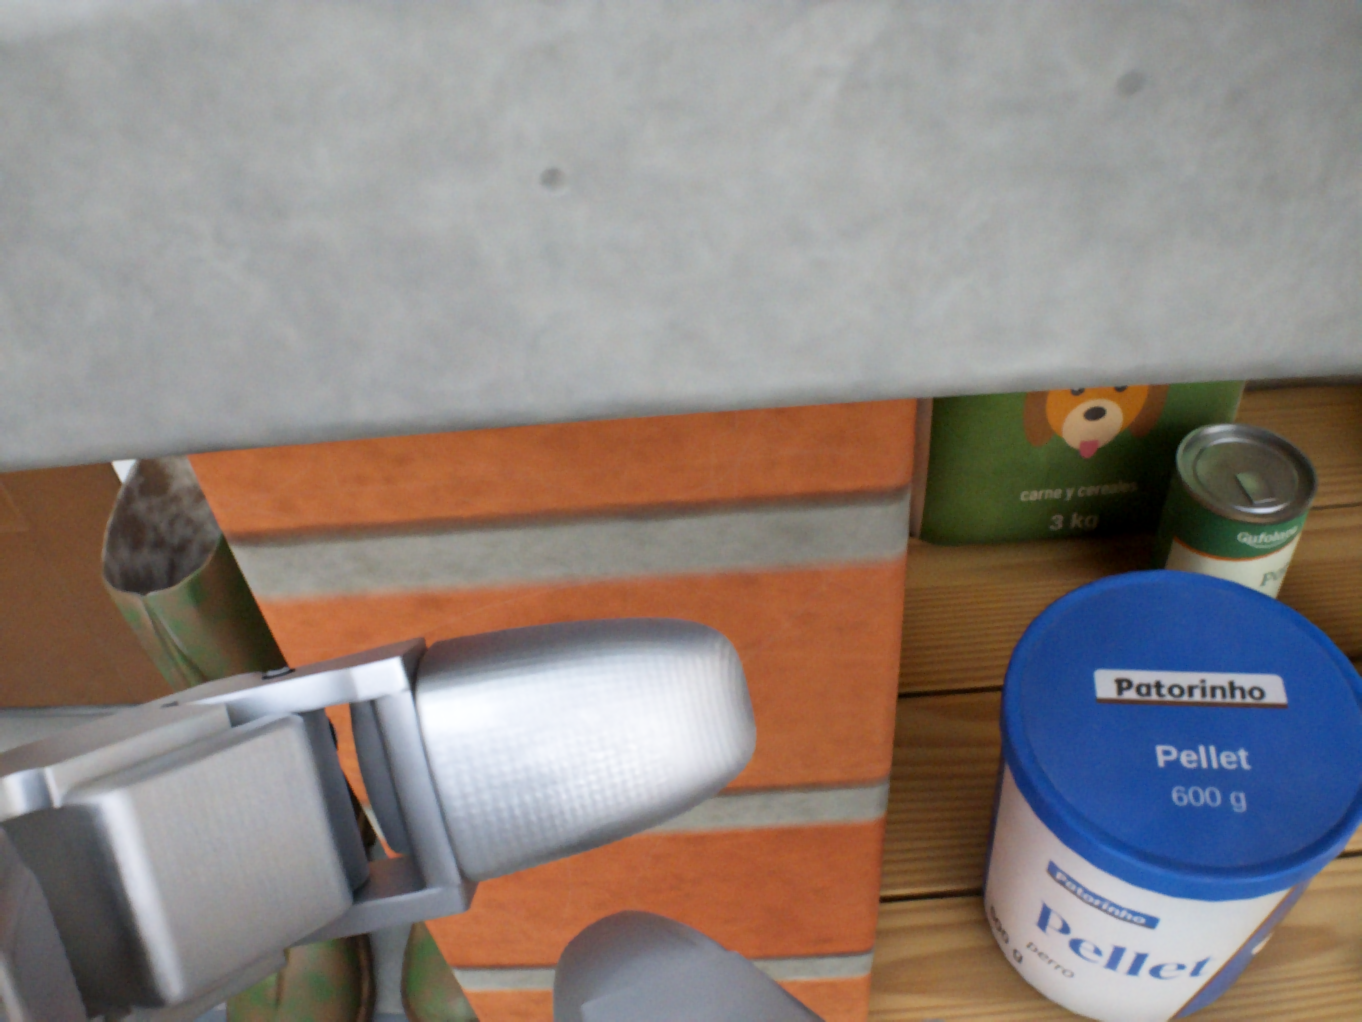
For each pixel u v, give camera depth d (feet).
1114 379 0.377
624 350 0.368
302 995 2.635
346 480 0.629
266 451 0.614
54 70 0.298
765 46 0.298
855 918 0.979
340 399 0.382
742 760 0.392
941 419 2.109
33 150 0.315
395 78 0.304
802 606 0.698
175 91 0.305
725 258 0.345
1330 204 0.326
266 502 0.640
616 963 0.340
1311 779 1.339
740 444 0.610
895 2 0.289
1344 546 2.231
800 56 0.300
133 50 0.296
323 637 0.721
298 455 0.616
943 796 1.942
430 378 0.376
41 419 0.387
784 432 0.605
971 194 0.328
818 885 0.937
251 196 0.329
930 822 1.910
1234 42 0.292
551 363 0.372
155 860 0.303
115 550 2.350
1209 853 1.290
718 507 0.642
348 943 2.779
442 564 0.674
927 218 0.334
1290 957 1.661
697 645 0.387
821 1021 0.268
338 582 0.685
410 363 0.372
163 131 0.313
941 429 2.124
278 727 0.347
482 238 0.340
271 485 0.631
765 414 0.596
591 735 0.368
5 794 0.298
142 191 0.326
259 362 0.371
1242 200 0.326
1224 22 0.288
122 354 0.368
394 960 2.871
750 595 0.692
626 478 0.627
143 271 0.346
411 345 0.367
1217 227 0.333
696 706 0.379
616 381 0.377
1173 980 1.486
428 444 0.611
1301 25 0.287
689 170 0.324
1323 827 1.292
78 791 0.301
